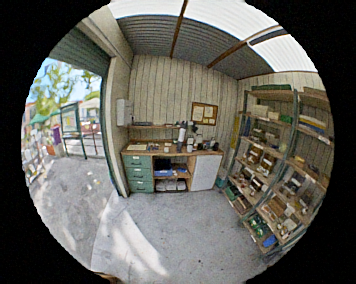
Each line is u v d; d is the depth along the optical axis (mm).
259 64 752
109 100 888
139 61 1238
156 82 1445
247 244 539
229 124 1924
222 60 1130
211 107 1728
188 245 736
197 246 713
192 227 1025
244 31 320
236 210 1134
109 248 442
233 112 1842
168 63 1341
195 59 1339
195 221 1128
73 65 259
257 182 1043
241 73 1309
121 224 895
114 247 493
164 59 1300
